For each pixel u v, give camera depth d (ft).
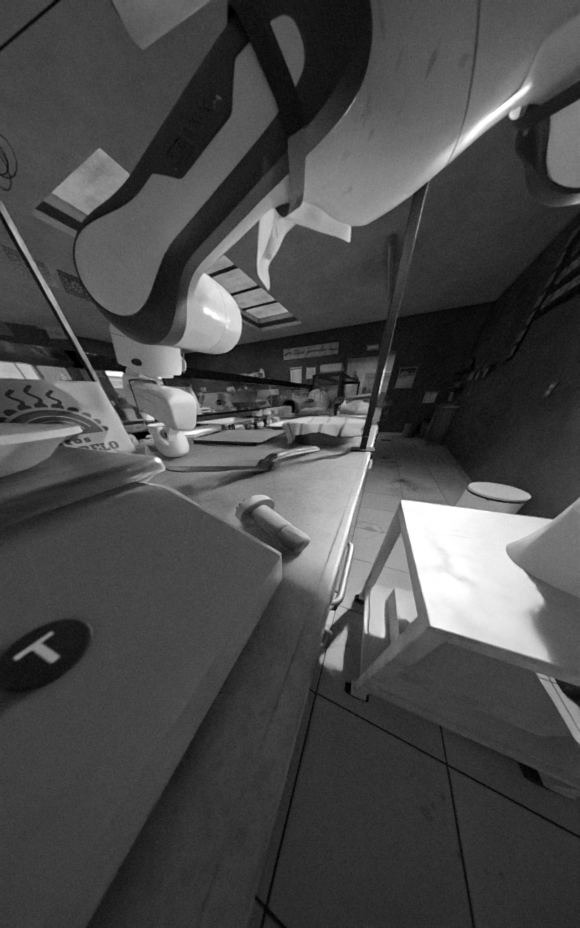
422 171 0.502
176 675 0.203
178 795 0.203
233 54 0.341
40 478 0.301
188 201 0.441
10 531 0.264
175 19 0.740
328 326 12.621
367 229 5.384
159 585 0.257
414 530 1.384
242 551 0.343
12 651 0.170
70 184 4.657
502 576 1.017
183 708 0.188
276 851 1.363
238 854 0.175
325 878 1.281
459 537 1.302
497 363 7.314
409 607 2.046
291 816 1.475
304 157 0.409
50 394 1.173
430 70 0.374
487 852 1.336
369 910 1.197
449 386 12.469
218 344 0.875
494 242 6.024
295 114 0.363
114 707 0.174
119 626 0.214
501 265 7.139
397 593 2.195
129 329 0.634
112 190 4.821
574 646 0.730
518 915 1.173
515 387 5.557
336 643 2.502
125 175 4.516
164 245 0.488
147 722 0.175
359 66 0.346
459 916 1.176
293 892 1.248
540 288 5.901
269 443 1.825
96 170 4.400
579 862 1.299
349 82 0.353
